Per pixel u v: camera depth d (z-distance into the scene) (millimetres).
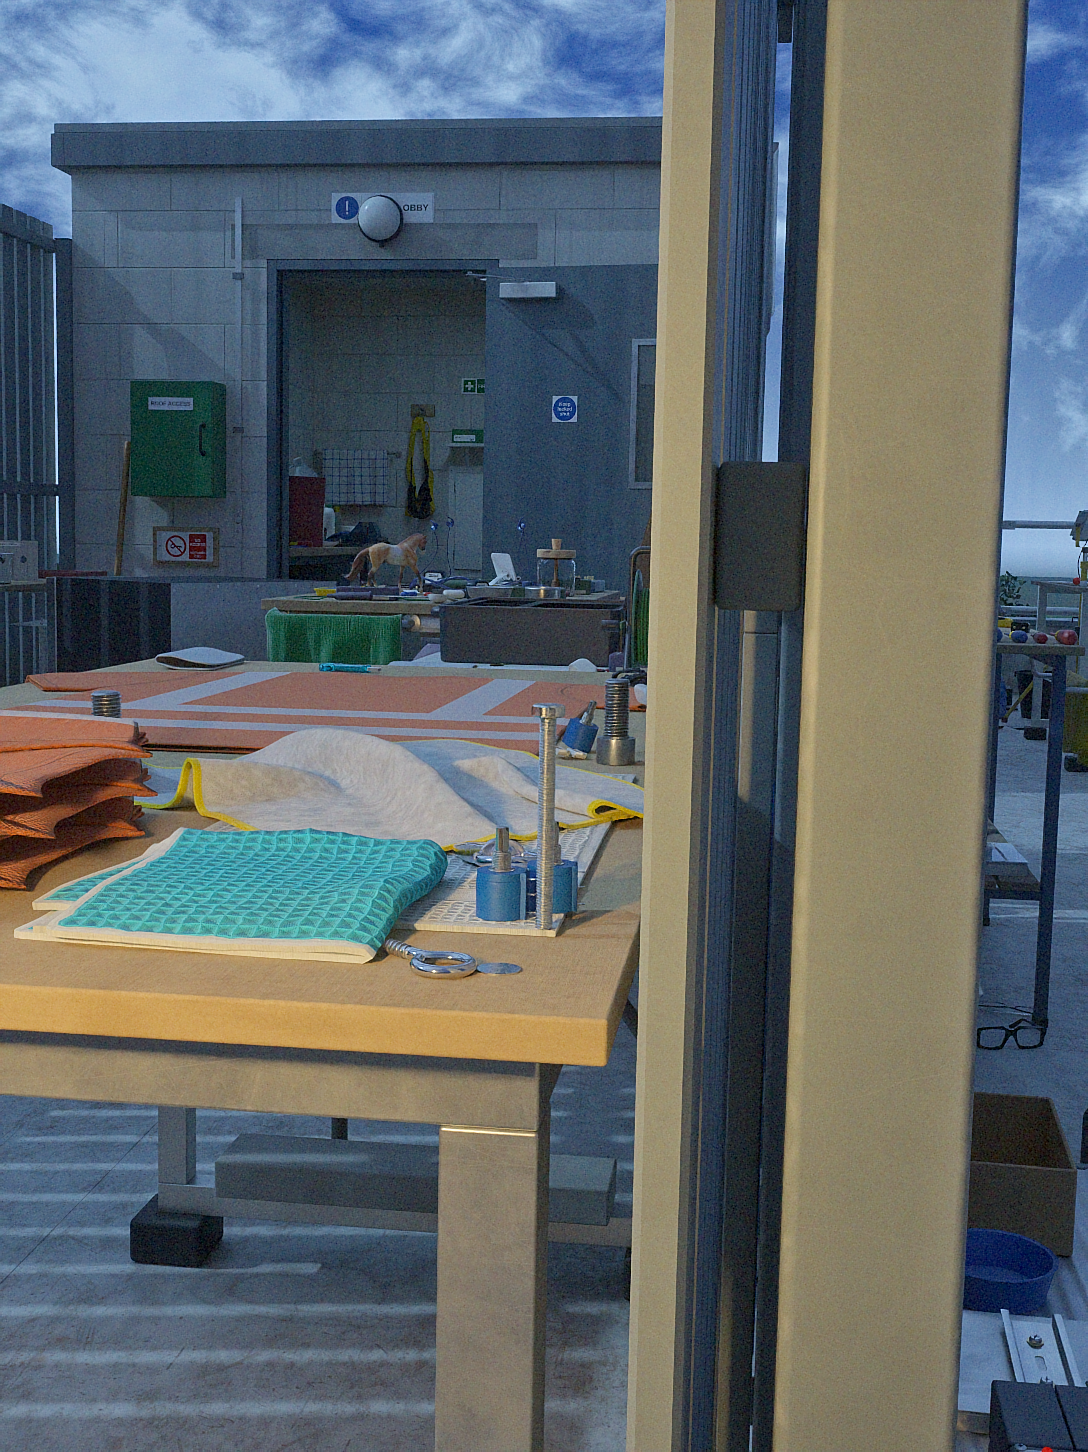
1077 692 3273
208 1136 2655
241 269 6644
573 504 6471
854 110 504
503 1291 654
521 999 619
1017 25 495
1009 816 5959
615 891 812
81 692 1693
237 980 637
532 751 1300
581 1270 2198
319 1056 653
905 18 499
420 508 9710
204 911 699
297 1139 2237
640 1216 534
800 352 1213
